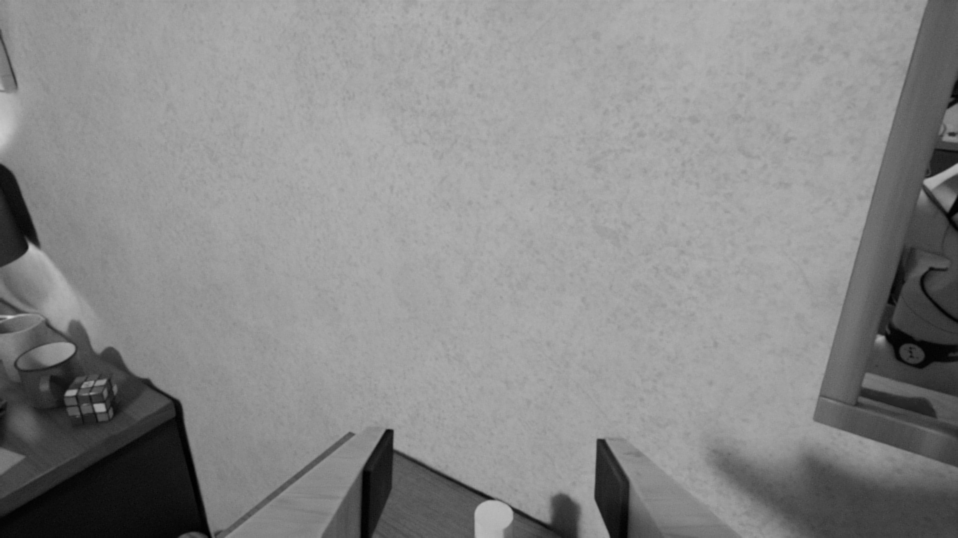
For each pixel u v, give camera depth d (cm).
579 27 45.4
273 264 77.3
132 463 102.0
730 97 41.2
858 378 40.7
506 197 54.2
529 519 66.9
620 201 48.3
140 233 94.4
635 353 52.2
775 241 42.8
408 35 54.1
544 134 50.0
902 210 36.1
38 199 111.8
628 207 48.1
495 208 55.2
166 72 76.2
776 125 40.3
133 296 103.4
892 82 36.1
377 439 15.8
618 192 48.1
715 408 49.8
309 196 68.9
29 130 103.9
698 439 51.6
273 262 77.1
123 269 102.0
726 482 51.5
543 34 47.1
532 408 61.0
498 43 49.5
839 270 41.1
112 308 109.9
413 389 70.3
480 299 59.9
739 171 42.5
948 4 32.0
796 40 38.0
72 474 92.8
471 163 55.0
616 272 50.6
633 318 51.2
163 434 105.7
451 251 59.9
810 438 46.2
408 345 68.1
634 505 13.1
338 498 11.9
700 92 42.2
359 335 72.4
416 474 70.4
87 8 81.2
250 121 70.3
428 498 67.0
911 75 33.8
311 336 78.0
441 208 58.7
